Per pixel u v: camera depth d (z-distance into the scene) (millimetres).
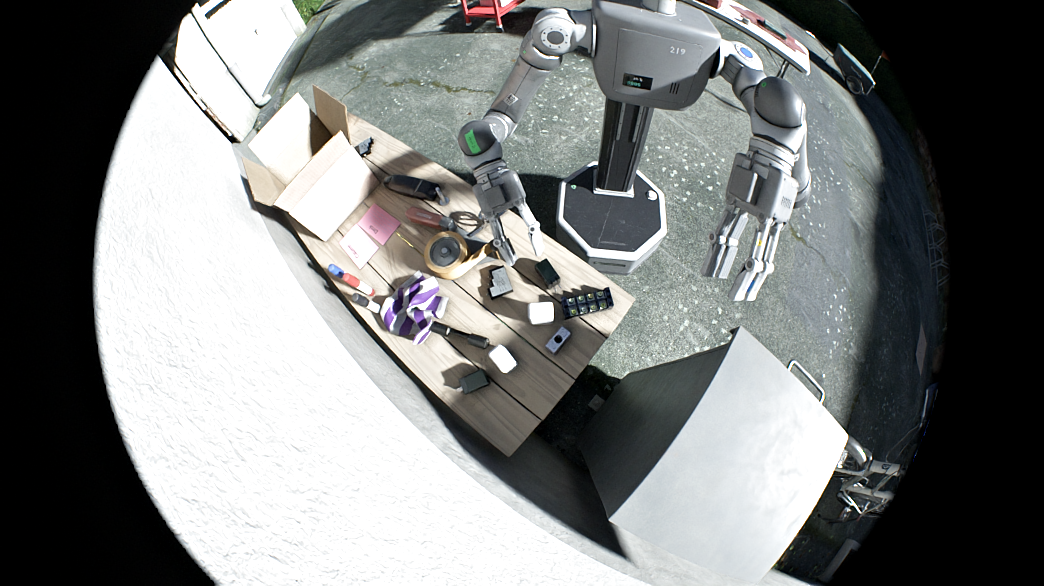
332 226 832
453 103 2055
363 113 2168
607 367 1432
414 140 1975
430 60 2304
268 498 136
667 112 1869
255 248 525
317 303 646
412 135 1995
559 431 1367
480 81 2110
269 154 739
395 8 2995
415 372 707
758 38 1215
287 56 3199
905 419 803
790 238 1511
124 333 74
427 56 2338
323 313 629
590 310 698
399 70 2317
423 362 713
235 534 76
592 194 1416
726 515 348
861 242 1417
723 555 315
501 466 642
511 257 633
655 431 531
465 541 284
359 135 976
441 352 717
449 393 686
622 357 1438
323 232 816
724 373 437
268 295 437
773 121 249
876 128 1796
